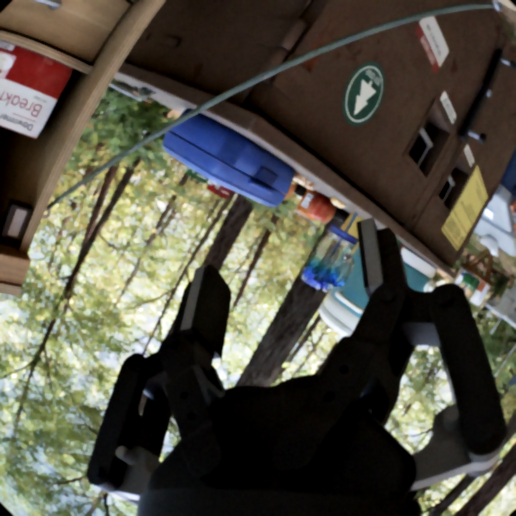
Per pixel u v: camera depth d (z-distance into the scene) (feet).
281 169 2.286
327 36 1.655
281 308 18.090
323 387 0.390
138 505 0.325
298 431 0.359
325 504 0.269
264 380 18.147
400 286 0.453
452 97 2.695
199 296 0.590
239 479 0.376
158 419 0.548
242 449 0.399
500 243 8.344
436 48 2.248
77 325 42.892
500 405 0.311
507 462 18.781
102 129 10.669
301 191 4.623
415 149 3.075
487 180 4.211
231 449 0.400
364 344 0.405
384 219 2.682
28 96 1.134
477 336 0.370
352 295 4.420
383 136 2.341
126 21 1.187
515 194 5.486
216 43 1.839
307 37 1.590
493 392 0.323
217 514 0.265
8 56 0.994
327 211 3.864
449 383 0.392
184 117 1.034
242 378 18.362
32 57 1.064
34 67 1.090
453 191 3.718
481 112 3.212
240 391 0.456
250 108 1.719
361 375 0.382
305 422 0.363
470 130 3.025
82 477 31.179
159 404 0.566
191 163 1.988
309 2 1.590
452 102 2.734
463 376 0.349
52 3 0.907
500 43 2.908
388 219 2.722
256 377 18.082
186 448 0.392
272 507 0.265
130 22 1.169
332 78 1.817
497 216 6.296
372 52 1.896
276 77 1.595
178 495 0.289
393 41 1.954
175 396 0.457
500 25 2.769
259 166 2.112
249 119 1.562
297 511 0.263
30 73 1.092
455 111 2.836
